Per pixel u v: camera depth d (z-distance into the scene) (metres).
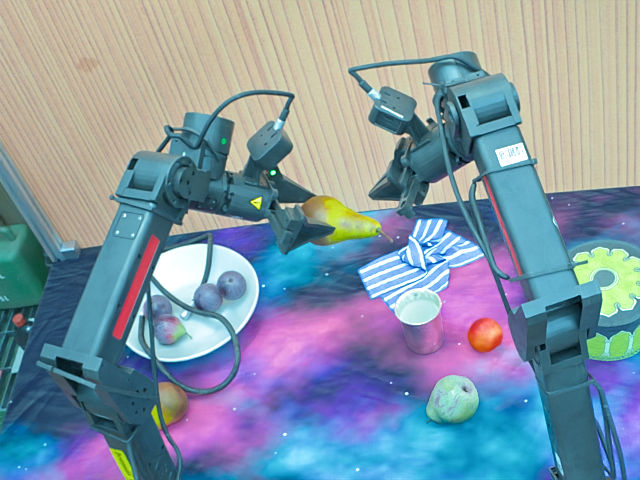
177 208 0.982
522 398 1.402
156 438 1.050
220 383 1.477
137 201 0.944
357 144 1.529
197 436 1.423
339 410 1.423
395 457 1.366
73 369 0.970
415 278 1.556
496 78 0.915
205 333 1.525
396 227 1.633
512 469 1.336
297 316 1.539
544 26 1.342
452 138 0.967
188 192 0.971
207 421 1.437
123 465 1.054
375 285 1.557
